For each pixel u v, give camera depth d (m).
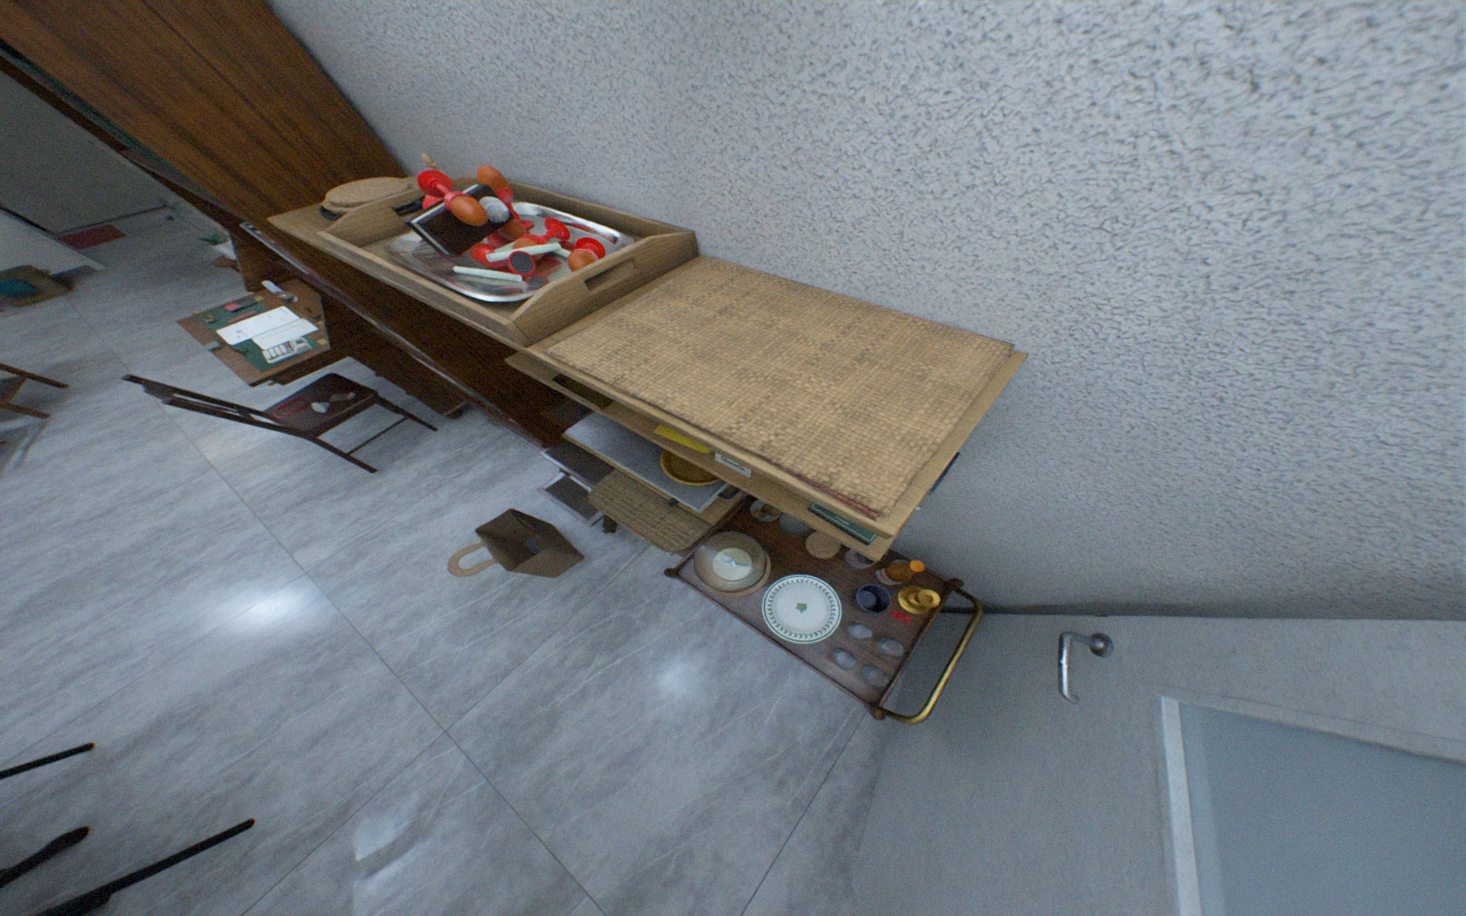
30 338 3.040
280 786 1.369
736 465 0.648
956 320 0.441
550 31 0.414
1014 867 0.685
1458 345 0.256
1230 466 0.411
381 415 2.436
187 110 0.620
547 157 0.585
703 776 1.353
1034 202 0.313
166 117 0.611
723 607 1.035
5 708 1.536
